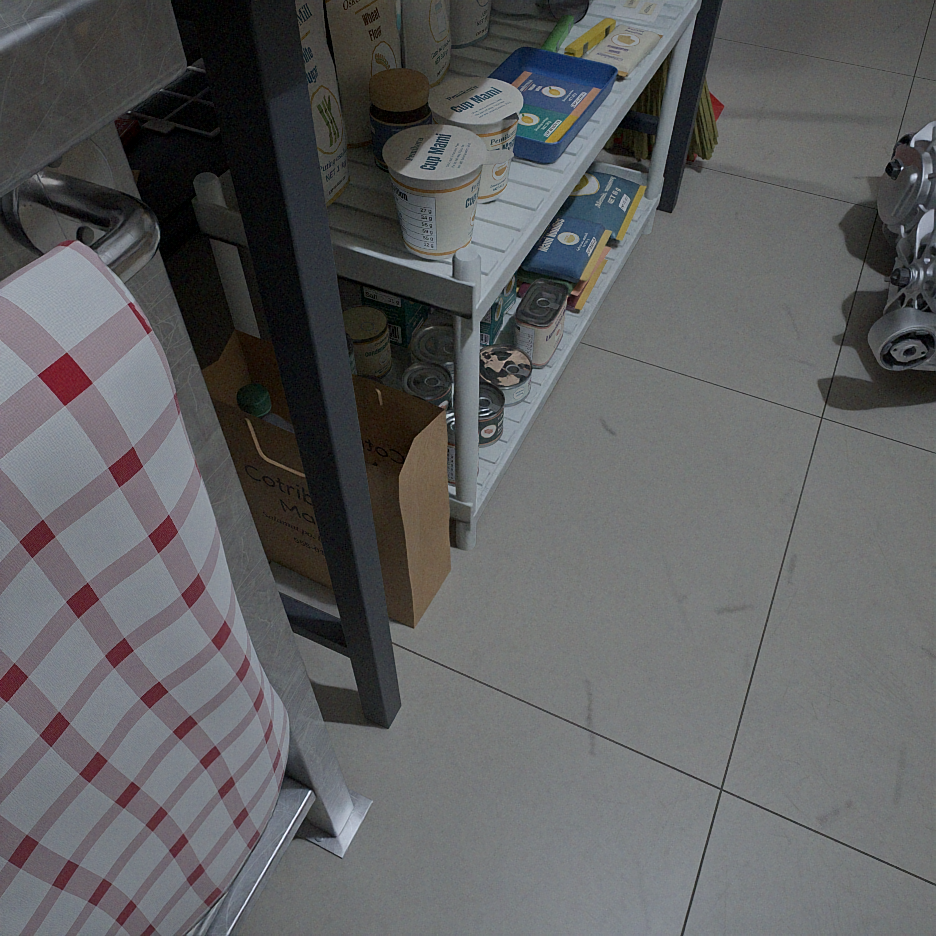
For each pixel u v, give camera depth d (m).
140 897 0.341
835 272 1.432
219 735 0.342
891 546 1.068
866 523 1.091
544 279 1.167
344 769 0.882
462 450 0.904
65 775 0.266
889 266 1.444
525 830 0.843
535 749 0.897
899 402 1.233
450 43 1.014
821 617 1.002
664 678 0.950
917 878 0.816
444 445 0.846
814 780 0.877
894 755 0.894
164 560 0.266
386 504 0.804
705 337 1.323
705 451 1.170
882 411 1.221
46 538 0.225
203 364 1.278
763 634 0.987
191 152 1.417
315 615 0.816
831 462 1.158
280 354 0.482
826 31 2.046
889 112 1.790
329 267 0.447
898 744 0.902
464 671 0.955
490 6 1.089
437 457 0.849
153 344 0.240
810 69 1.916
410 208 0.746
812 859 0.827
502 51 1.078
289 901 0.801
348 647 0.780
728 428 1.198
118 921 0.333
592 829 0.844
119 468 0.236
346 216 0.836
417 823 0.847
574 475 1.141
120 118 1.490
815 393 1.244
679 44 1.239
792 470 1.148
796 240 1.491
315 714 0.645
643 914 0.795
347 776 0.877
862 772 0.883
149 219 0.248
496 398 1.056
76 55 0.225
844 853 0.831
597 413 1.216
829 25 2.068
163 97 1.534
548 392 1.154
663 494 1.121
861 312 1.364
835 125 1.753
